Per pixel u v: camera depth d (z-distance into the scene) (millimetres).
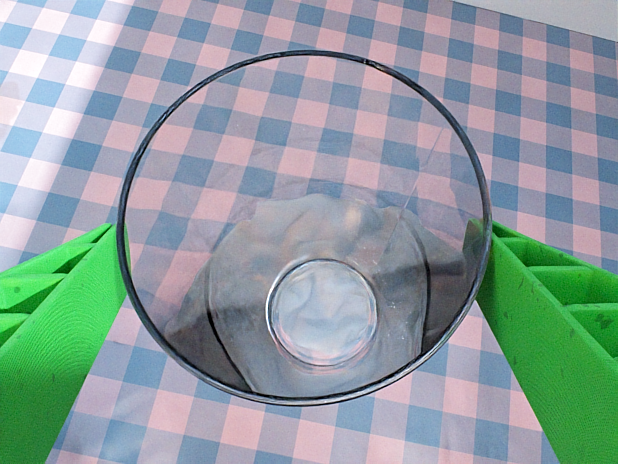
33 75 465
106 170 438
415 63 520
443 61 525
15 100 453
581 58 549
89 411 366
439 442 385
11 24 483
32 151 437
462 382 404
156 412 371
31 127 445
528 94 521
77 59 477
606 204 482
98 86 468
